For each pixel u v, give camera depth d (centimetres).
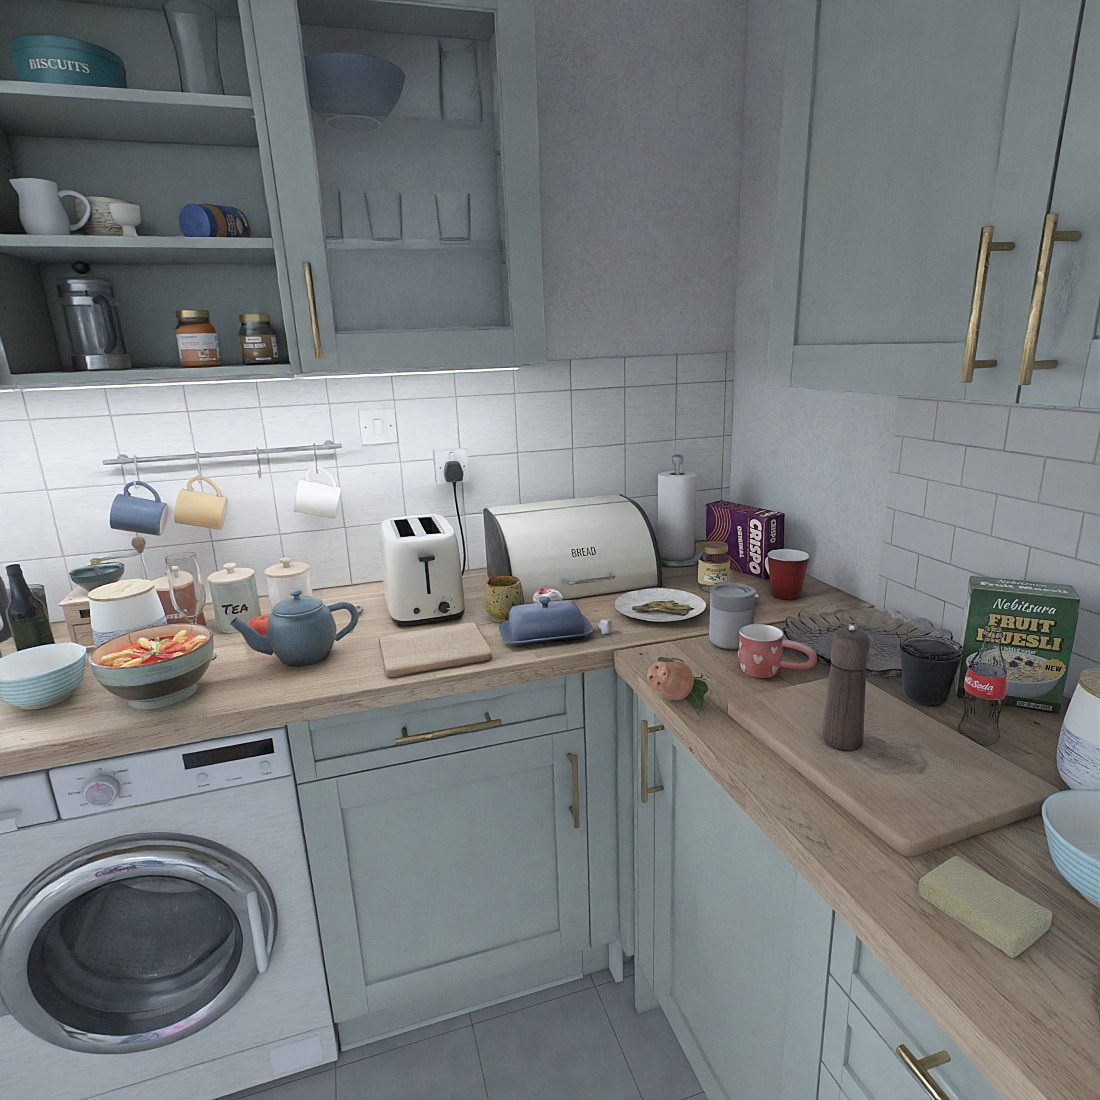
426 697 128.5
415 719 134.3
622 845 153.1
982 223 84.2
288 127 125.0
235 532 168.9
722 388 197.0
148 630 130.7
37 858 122.5
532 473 187.1
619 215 176.7
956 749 97.0
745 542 175.6
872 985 81.3
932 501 135.2
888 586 148.9
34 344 136.1
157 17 138.6
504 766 142.1
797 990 95.4
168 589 146.4
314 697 122.8
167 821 127.5
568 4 160.8
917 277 94.0
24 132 135.2
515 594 150.4
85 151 140.7
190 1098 144.6
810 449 169.2
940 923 71.6
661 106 172.7
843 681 95.0
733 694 118.4
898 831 81.6
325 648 135.6
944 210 88.9
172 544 165.6
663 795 132.0
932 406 132.6
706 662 130.4
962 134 85.4
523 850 150.0
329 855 135.7
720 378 196.0
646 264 182.0
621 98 169.5
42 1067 133.0
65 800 120.9
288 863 136.8
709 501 205.5
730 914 113.3
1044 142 75.5
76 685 125.6
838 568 164.7
